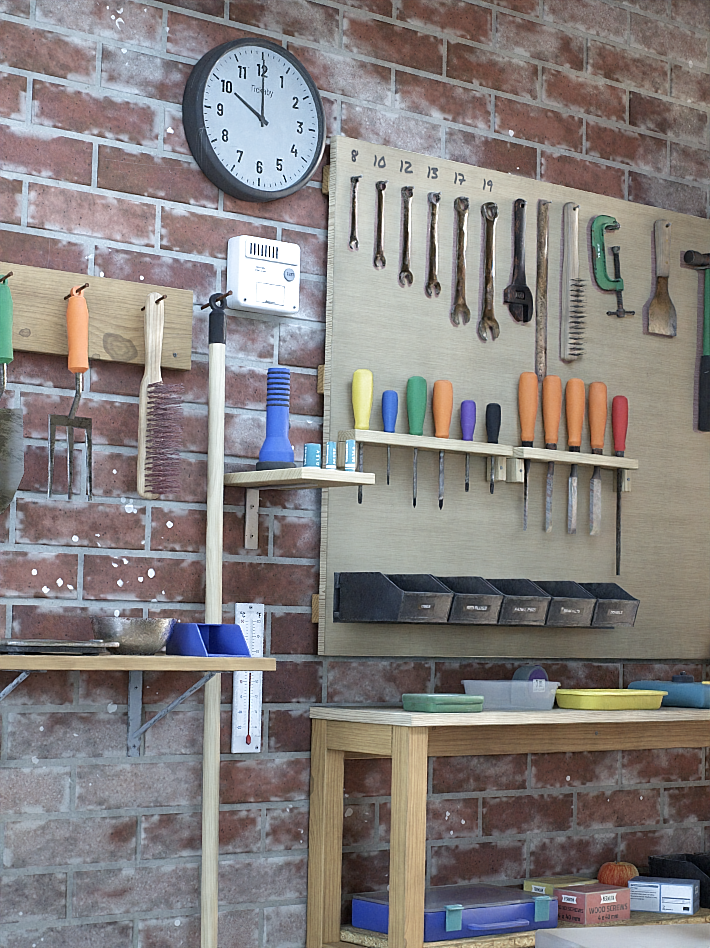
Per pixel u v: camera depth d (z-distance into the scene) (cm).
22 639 258.5
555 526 330.6
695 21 367.0
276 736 295.8
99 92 281.9
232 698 291.1
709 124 368.2
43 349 271.2
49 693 271.3
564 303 333.1
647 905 321.8
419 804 282.2
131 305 280.8
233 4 297.7
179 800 284.2
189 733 285.9
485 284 321.8
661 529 347.6
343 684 304.7
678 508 350.8
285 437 285.1
